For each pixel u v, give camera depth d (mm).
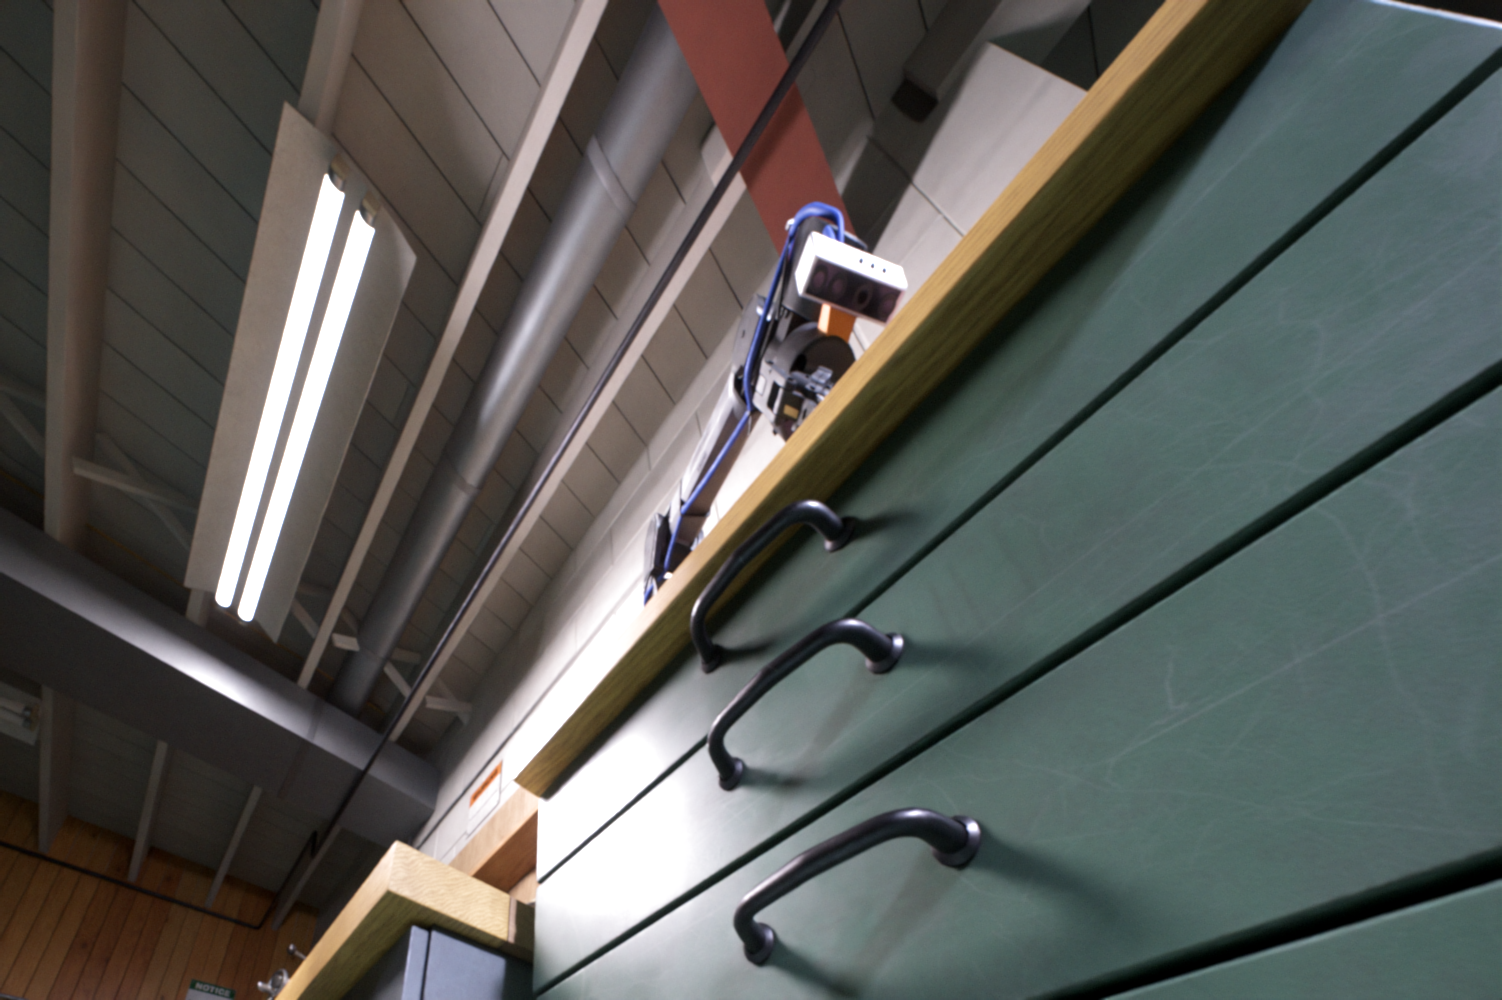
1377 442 183
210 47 1272
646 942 392
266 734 2200
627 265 1567
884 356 331
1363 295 196
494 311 1630
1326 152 216
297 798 2483
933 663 283
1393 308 189
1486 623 156
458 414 1817
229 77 1304
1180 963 189
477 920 534
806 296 453
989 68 1124
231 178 1421
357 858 3556
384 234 1315
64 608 1780
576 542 2140
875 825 237
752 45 1026
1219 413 219
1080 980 203
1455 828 151
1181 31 245
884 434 356
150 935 3277
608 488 2000
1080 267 282
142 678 1986
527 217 1491
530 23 1264
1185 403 229
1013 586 262
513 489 1991
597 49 1293
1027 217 285
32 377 1706
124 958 3154
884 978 257
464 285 1410
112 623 1859
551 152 1407
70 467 1735
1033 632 249
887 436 357
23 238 1486
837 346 471
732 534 402
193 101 1328
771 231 1208
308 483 1700
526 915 582
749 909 280
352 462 1909
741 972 321
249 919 3690
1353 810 165
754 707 375
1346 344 196
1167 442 230
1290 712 181
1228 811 185
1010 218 288
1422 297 184
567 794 543
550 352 1562
